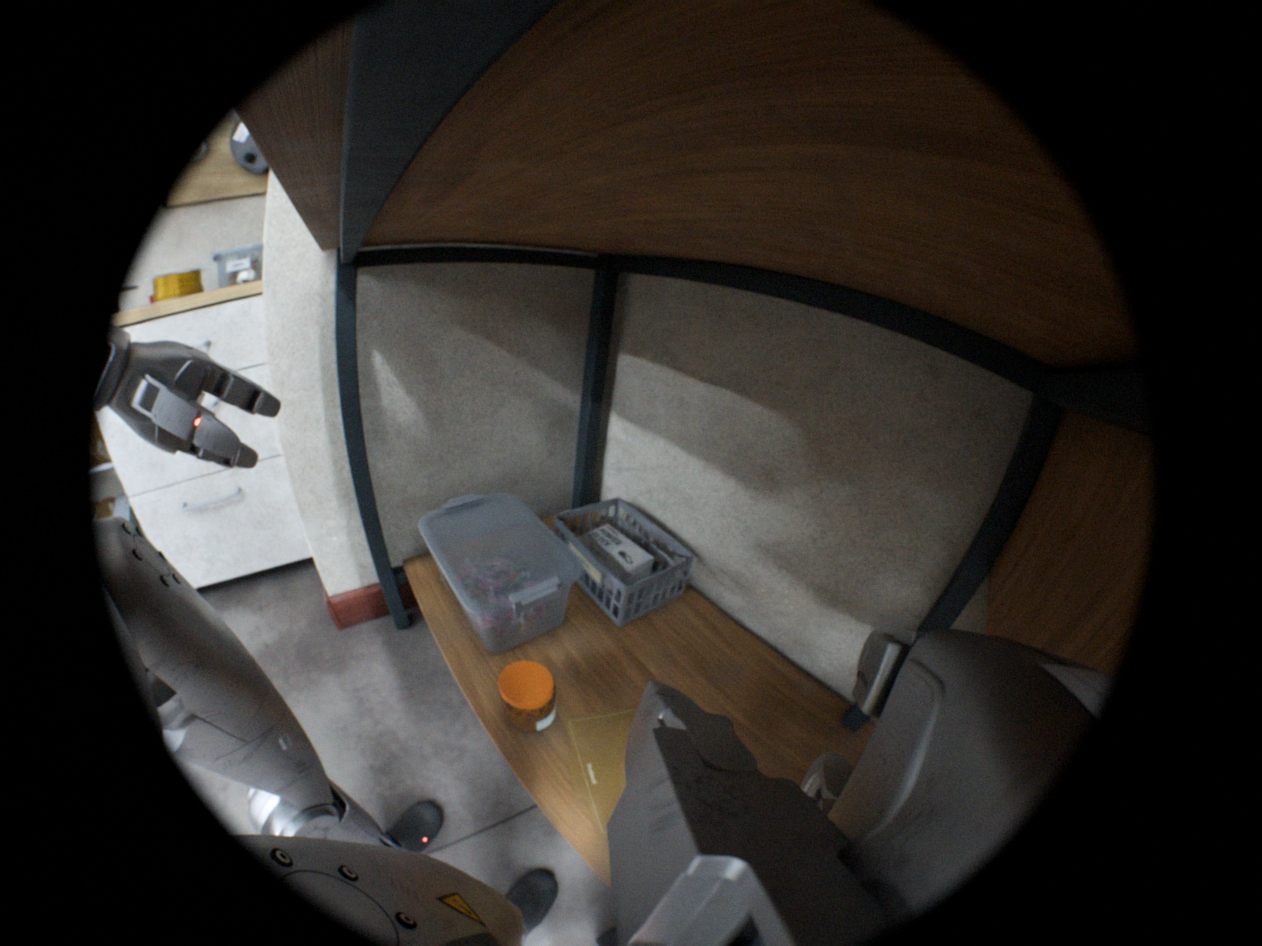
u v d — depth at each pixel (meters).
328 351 0.555
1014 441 0.337
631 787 0.053
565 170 0.163
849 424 0.546
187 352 0.147
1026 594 0.192
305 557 0.853
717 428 0.754
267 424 0.665
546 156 0.139
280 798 0.168
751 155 0.108
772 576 0.717
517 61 0.055
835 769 0.096
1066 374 0.181
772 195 0.153
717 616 0.791
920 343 0.424
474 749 0.605
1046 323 0.132
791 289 0.505
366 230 0.165
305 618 0.751
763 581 0.736
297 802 0.173
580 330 0.913
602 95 0.076
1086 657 0.080
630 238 0.452
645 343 0.851
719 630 0.755
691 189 0.176
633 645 0.701
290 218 0.385
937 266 0.159
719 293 0.674
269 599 0.751
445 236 0.478
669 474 0.883
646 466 0.936
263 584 0.785
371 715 0.597
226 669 0.130
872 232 0.155
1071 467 0.184
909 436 0.470
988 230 0.079
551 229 0.421
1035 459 0.275
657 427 0.881
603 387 0.936
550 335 0.867
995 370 0.306
